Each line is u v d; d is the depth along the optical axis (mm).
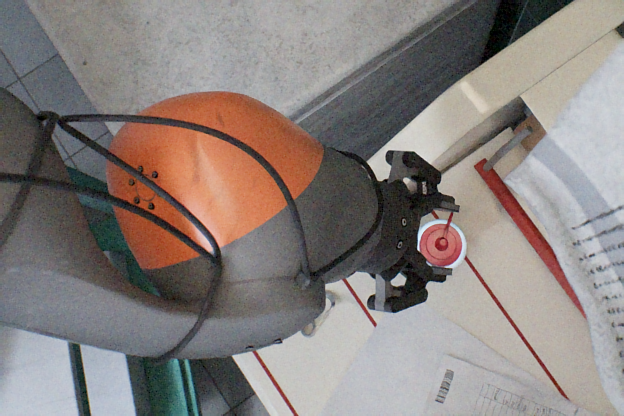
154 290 1668
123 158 582
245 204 569
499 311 1021
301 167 602
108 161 598
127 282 542
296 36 1113
